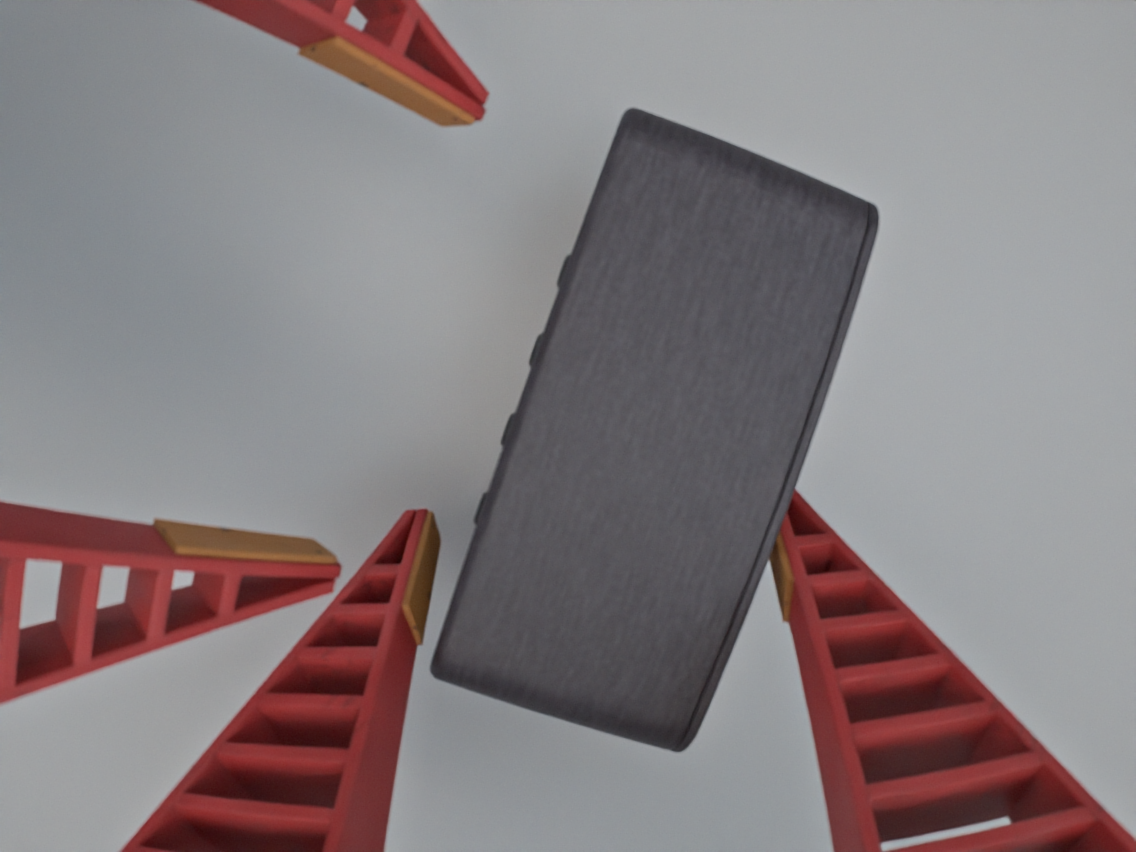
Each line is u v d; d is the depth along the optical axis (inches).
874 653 4.16
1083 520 7.18
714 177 4.43
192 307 6.78
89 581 2.89
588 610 4.58
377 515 6.96
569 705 4.63
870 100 6.83
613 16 6.71
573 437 4.51
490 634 4.57
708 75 6.77
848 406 7.02
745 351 4.50
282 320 6.82
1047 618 7.24
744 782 7.24
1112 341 7.06
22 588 2.64
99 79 6.58
